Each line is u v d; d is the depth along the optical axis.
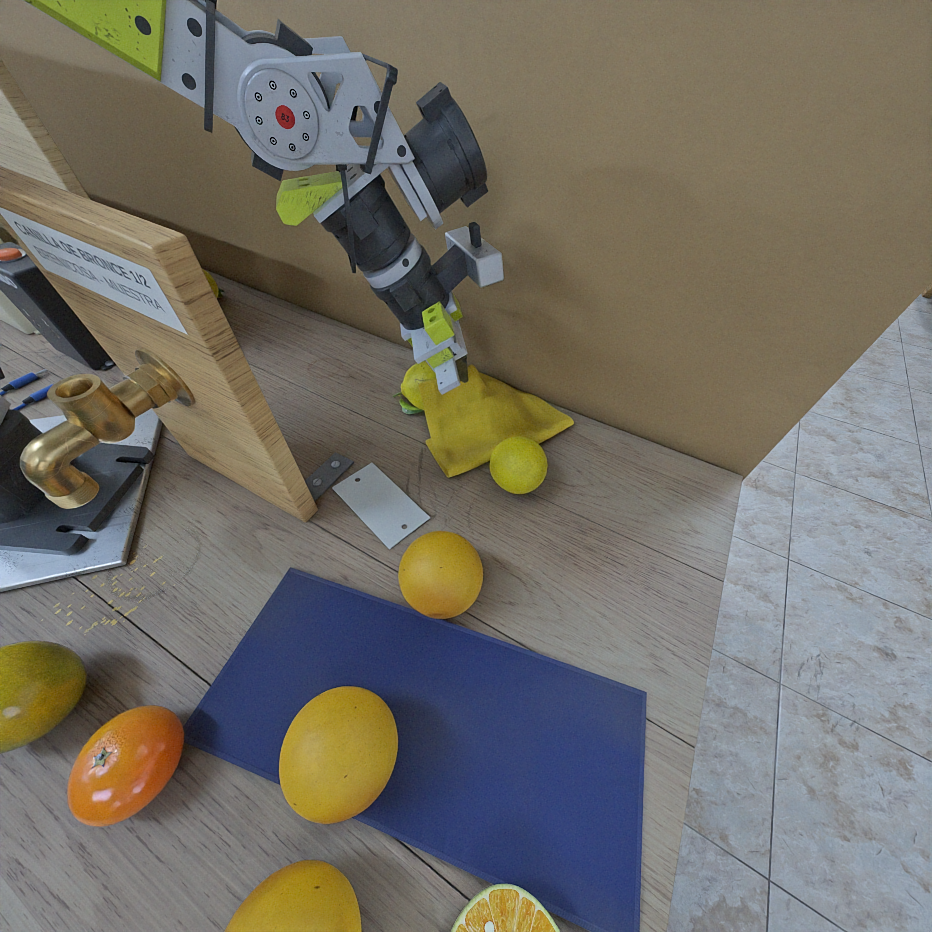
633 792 0.287
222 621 0.355
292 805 0.237
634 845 0.270
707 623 0.367
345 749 0.237
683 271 0.372
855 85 0.261
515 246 0.434
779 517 1.467
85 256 0.252
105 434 0.294
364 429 0.506
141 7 0.211
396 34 0.363
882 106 0.261
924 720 1.083
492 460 0.425
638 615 0.369
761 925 0.844
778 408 0.411
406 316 0.390
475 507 0.437
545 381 0.534
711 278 0.365
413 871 0.262
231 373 0.275
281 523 0.418
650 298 0.401
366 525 0.419
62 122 0.678
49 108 0.671
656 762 0.302
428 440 0.494
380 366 0.586
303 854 0.266
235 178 0.569
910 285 0.308
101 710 0.313
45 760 0.294
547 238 0.412
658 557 0.406
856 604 1.273
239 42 0.232
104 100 0.597
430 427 0.499
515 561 0.399
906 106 0.257
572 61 0.317
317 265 0.602
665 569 0.398
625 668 0.341
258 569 0.386
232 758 0.292
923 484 1.583
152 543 0.400
